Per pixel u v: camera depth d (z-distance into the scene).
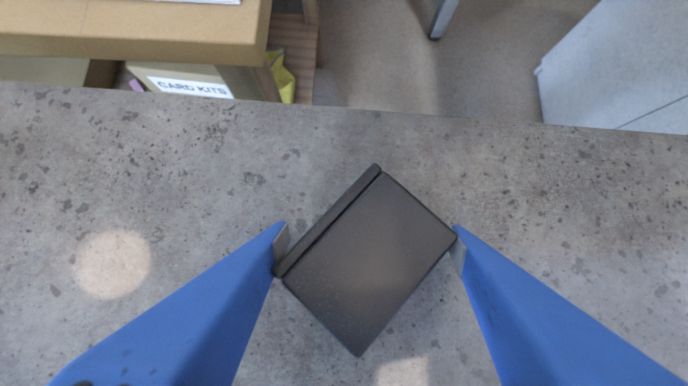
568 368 0.056
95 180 0.143
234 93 0.354
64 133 0.149
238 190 0.143
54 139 0.148
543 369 0.059
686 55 0.606
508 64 1.140
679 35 0.621
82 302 0.129
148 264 0.134
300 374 0.123
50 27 0.214
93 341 0.125
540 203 0.143
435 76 1.123
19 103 0.153
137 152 0.147
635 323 0.129
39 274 0.132
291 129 0.151
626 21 0.742
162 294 0.130
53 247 0.135
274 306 0.130
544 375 0.058
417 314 0.129
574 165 0.148
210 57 0.230
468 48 1.157
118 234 0.137
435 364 0.125
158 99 0.154
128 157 0.146
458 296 0.131
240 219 0.139
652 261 0.136
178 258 0.134
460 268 0.108
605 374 0.054
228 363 0.076
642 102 0.692
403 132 0.151
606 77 0.791
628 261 0.136
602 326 0.066
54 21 0.215
